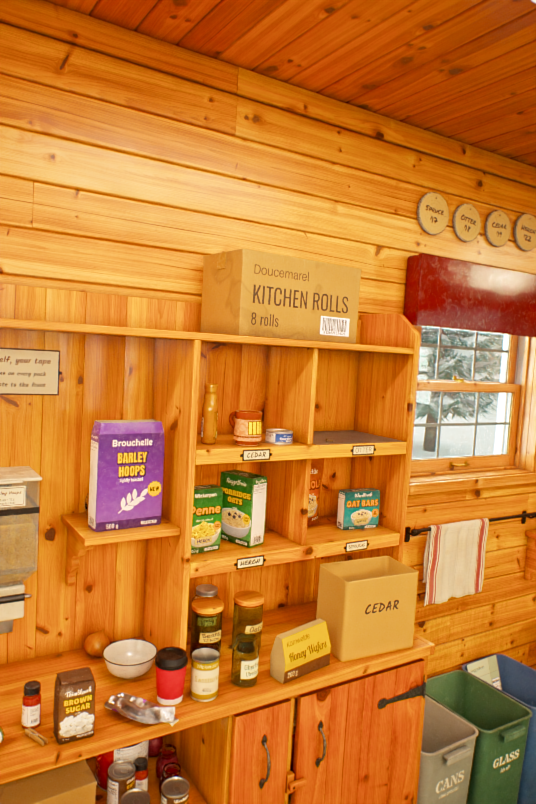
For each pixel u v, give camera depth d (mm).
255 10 1623
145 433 1683
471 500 2773
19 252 1676
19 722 1480
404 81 1986
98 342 1797
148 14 1681
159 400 1854
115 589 1898
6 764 1332
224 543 1904
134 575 1926
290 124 2087
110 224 1799
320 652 1810
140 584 1940
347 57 1848
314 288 1884
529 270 2830
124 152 1805
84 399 1791
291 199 2118
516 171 2690
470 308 2510
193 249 1944
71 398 1771
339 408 2296
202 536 1800
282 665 1720
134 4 1627
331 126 2176
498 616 2955
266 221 2074
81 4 1642
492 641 2949
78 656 1806
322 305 1907
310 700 1760
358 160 2253
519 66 1842
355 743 1871
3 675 1681
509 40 1698
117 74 1769
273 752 1707
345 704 1834
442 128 2365
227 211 1994
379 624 1913
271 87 2015
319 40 1758
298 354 1948
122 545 1896
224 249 2001
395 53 1807
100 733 1456
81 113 1727
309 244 2174
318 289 1893
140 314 1856
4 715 1504
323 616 1957
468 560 2665
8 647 1745
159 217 1875
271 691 1679
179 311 1921
